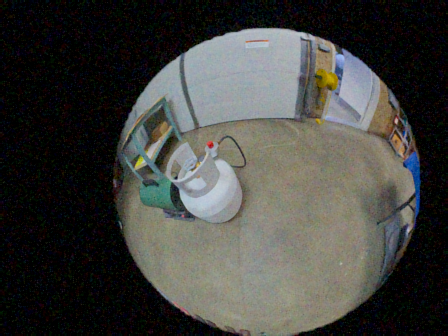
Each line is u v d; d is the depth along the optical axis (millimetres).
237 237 640
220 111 1073
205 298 373
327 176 848
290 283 489
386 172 893
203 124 1176
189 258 535
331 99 1911
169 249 535
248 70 688
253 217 703
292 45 374
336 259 540
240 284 484
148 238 522
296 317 300
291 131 1113
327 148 1005
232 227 669
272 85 863
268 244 622
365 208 699
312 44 266
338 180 830
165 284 301
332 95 2176
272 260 572
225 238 633
